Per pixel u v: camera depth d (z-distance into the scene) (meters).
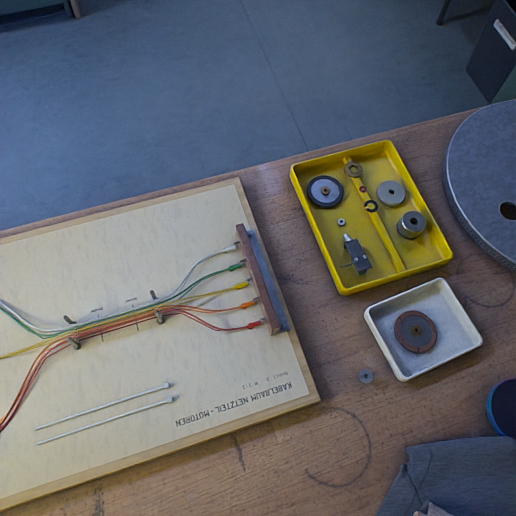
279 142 1.678
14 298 0.548
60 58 1.827
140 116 1.713
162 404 0.502
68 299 0.550
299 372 0.520
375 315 0.566
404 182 0.645
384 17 1.970
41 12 1.906
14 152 1.632
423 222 0.596
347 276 0.587
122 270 0.567
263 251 0.582
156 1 1.979
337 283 0.571
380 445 0.507
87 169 1.609
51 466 0.473
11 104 1.724
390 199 0.627
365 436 0.510
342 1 2.006
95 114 1.712
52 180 1.586
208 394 0.507
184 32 1.903
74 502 0.476
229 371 0.518
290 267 0.594
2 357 0.517
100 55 1.838
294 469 0.495
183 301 0.552
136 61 1.828
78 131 1.677
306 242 0.609
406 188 0.643
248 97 1.763
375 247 0.605
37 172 1.599
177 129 1.691
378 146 0.661
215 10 1.963
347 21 1.953
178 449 0.484
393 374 0.539
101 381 0.511
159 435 0.489
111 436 0.487
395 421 0.518
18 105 1.722
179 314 0.545
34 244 0.579
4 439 0.483
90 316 0.541
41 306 0.545
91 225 0.592
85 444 0.483
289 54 1.863
